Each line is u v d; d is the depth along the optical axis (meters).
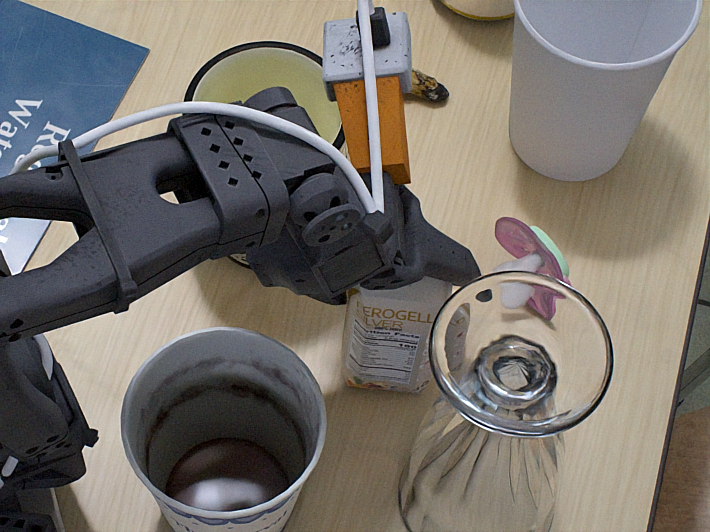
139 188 0.673
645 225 0.938
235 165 0.676
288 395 0.817
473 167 0.958
